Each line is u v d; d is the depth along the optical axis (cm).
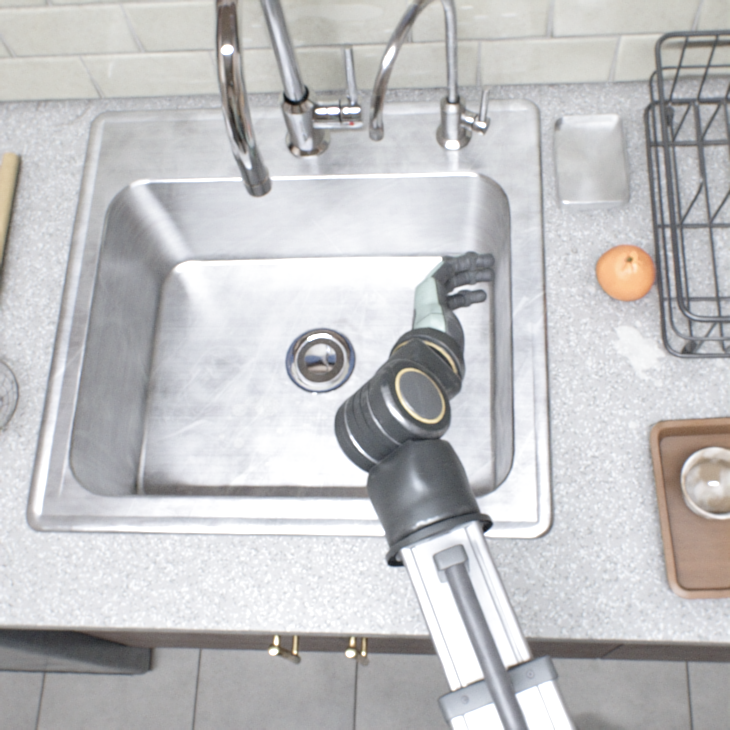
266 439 114.8
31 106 115.0
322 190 109.8
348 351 117.9
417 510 66.0
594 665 169.9
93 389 103.6
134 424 114.0
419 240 118.5
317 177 107.6
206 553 93.1
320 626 89.5
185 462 114.7
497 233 111.3
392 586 90.2
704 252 99.8
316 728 170.4
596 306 98.7
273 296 121.7
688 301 95.4
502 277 108.1
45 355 102.6
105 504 95.6
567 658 155.4
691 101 103.9
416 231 116.7
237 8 72.2
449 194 109.5
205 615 90.9
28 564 94.4
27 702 176.8
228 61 72.4
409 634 88.8
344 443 71.6
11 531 95.8
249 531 93.1
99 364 105.2
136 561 93.4
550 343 97.7
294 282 122.2
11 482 97.7
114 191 109.2
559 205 103.0
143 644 157.2
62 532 95.1
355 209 113.0
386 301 120.0
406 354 74.5
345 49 94.1
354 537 92.3
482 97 97.8
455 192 109.1
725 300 95.6
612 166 104.1
